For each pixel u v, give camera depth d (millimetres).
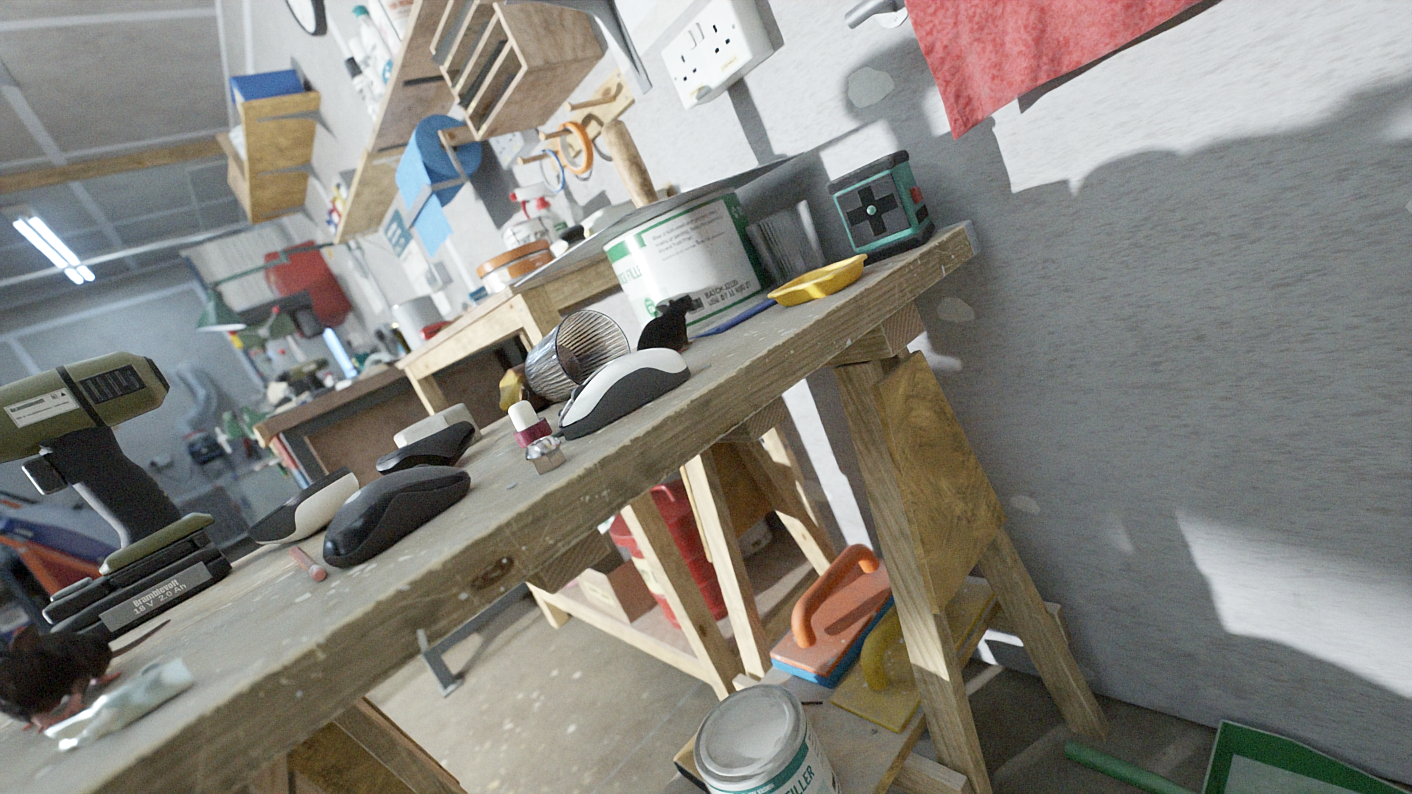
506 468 445
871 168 602
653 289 765
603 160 1232
